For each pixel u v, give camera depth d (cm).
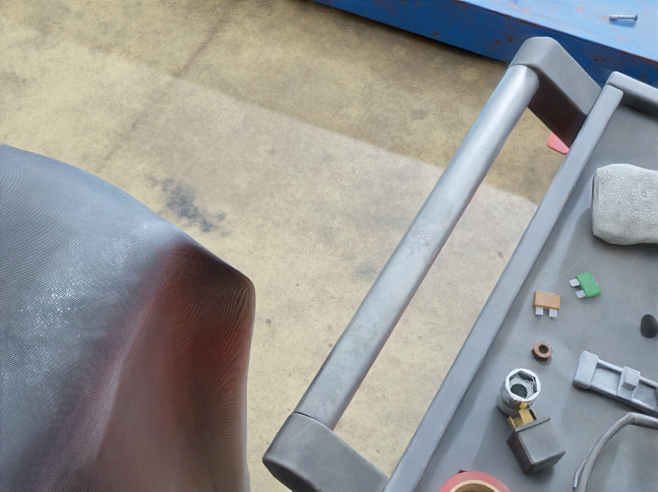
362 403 163.6
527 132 196.8
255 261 177.8
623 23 191.2
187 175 187.6
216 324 80.9
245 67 203.2
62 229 61.9
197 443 97.6
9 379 55.2
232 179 187.5
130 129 193.2
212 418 95.0
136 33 207.2
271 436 159.8
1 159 67.3
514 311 66.6
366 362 60.8
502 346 65.1
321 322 171.5
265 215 183.3
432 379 166.4
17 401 55.0
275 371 166.1
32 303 57.8
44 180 65.8
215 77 201.4
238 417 100.5
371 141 193.9
